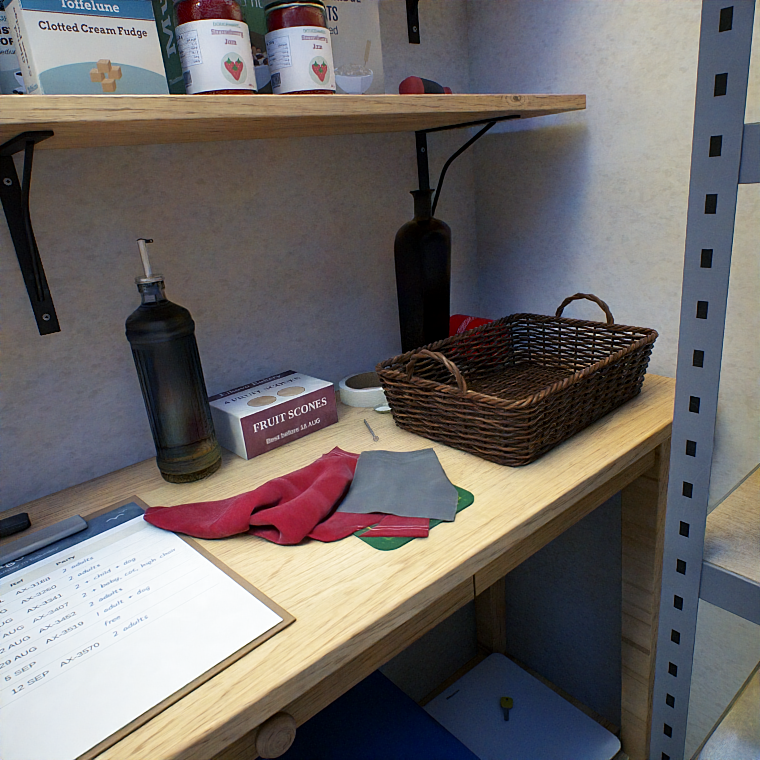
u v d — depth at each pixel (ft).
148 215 2.457
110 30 1.694
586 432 2.462
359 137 3.043
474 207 3.679
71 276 2.318
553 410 2.255
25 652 1.536
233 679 1.406
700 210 1.471
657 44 2.644
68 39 1.629
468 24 3.355
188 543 1.948
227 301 2.754
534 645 4.415
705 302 1.523
